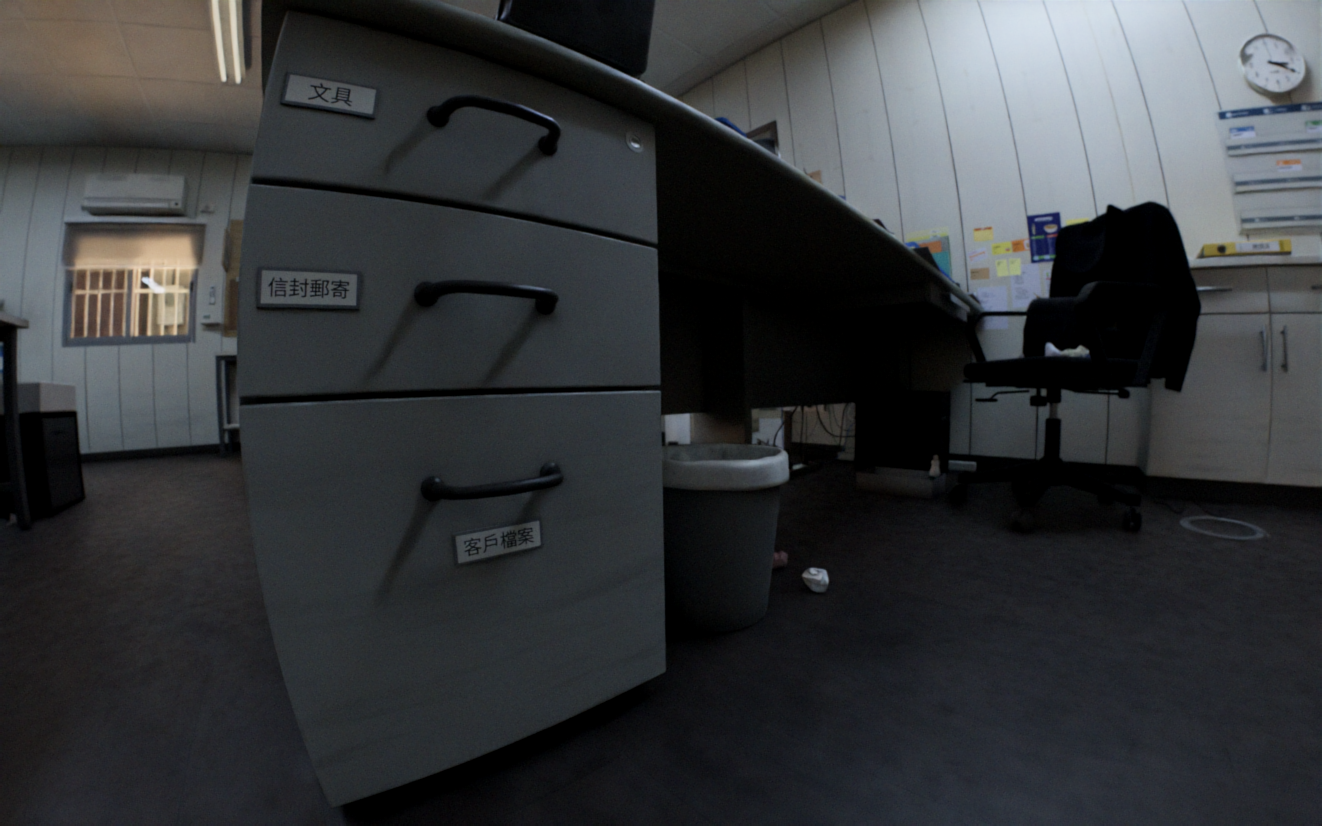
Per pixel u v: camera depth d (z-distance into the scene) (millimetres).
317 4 241
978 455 1845
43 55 1066
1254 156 820
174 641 509
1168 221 844
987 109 1616
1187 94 960
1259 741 215
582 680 451
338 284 292
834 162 2265
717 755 422
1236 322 877
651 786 381
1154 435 1124
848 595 792
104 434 2374
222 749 335
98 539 862
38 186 1762
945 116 1774
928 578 824
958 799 311
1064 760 315
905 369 2101
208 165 2754
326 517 295
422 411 343
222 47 1703
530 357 405
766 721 472
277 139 250
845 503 1470
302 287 275
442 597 355
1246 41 693
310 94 258
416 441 340
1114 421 1393
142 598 613
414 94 313
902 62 1871
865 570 901
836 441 2419
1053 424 1157
